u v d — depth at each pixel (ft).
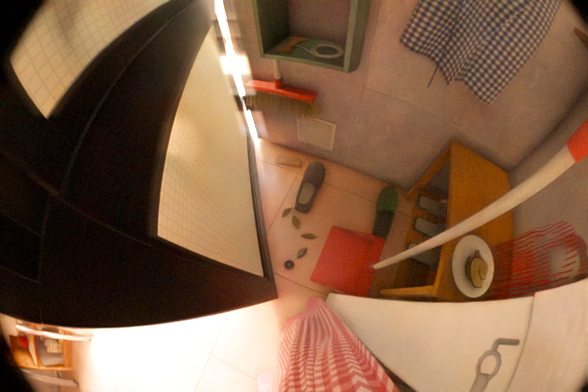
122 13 0.253
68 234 0.175
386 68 1.568
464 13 0.687
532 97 0.865
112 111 0.309
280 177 3.192
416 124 1.967
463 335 0.220
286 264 2.560
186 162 0.854
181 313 0.481
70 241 0.178
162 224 0.585
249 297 1.239
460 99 1.427
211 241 0.995
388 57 1.457
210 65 1.347
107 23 0.211
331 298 2.051
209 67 1.319
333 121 2.503
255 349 2.181
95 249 0.240
